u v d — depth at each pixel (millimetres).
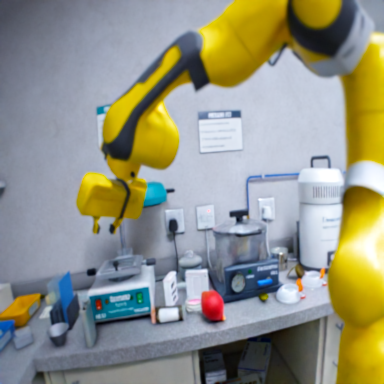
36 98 994
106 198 630
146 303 887
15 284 1105
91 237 1180
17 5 899
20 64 945
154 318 842
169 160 571
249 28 388
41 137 1035
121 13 1018
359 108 348
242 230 980
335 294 363
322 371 1001
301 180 1101
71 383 765
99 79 1057
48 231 1121
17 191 1046
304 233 1135
